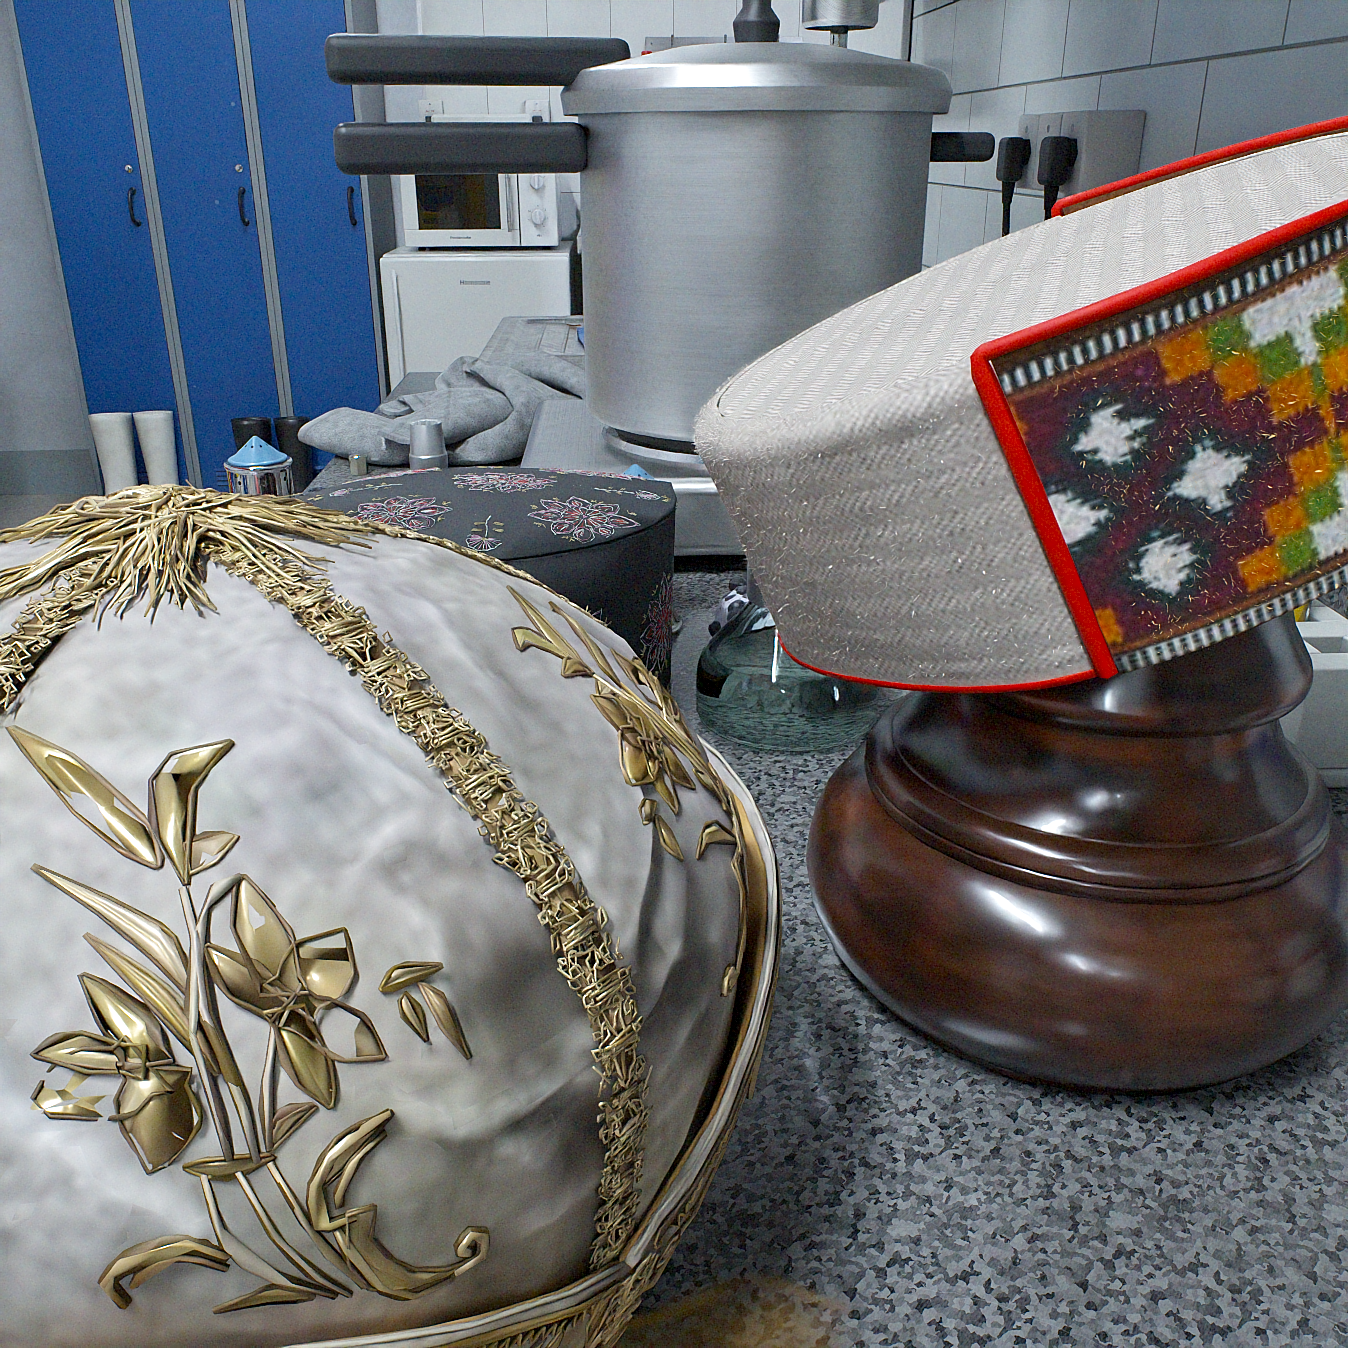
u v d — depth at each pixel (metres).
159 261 3.756
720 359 0.743
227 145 3.638
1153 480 0.267
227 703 0.209
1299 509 0.272
